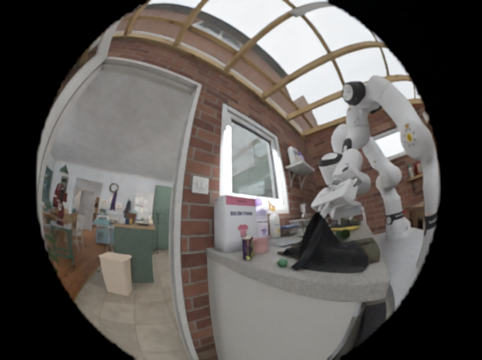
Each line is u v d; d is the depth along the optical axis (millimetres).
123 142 1994
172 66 646
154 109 1441
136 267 1287
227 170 779
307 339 124
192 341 312
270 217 793
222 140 789
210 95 818
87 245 1747
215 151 722
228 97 953
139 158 2713
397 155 851
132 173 3598
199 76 797
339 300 125
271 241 662
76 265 691
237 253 451
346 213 527
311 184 1718
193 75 758
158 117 1603
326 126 1683
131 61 433
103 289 676
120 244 1246
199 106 725
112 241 2531
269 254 411
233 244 489
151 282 1340
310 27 445
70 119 823
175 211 501
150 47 530
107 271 798
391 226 339
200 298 441
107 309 404
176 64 673
